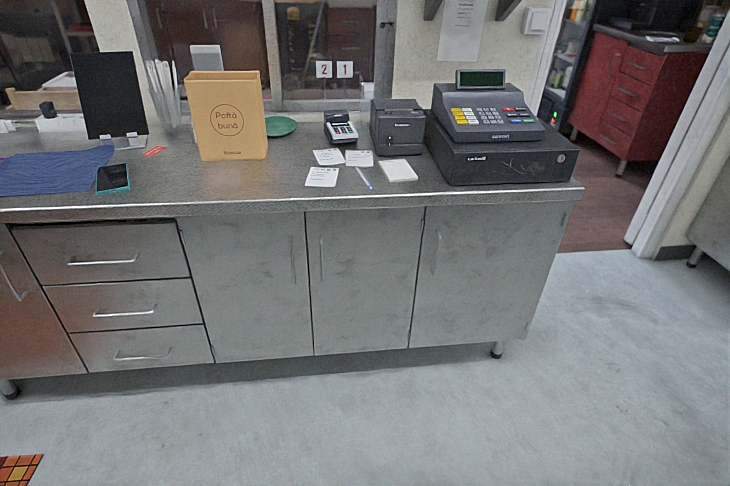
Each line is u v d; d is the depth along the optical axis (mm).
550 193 1149
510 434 1399
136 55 1373
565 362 1648
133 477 1259
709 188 1973
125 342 1313
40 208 1002
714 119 1790
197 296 1258
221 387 1518
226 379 1546
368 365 1613
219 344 1367
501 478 1283
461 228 1213
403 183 1149
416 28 1426
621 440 1392
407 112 1250
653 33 2719
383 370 1596
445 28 1436
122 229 1085
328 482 1261
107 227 1077
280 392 1507
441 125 1239
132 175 1147
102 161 1208
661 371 1624
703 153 1883
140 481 1250
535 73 1585
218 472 1277
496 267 1317
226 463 1299
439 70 1515
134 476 1261
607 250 2267
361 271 1261
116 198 1046
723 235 1923
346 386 1534
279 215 1117
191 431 1380
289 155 1279
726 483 1288
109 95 1250
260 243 1161
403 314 1388
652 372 1619
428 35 1443
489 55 1506
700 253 2100
